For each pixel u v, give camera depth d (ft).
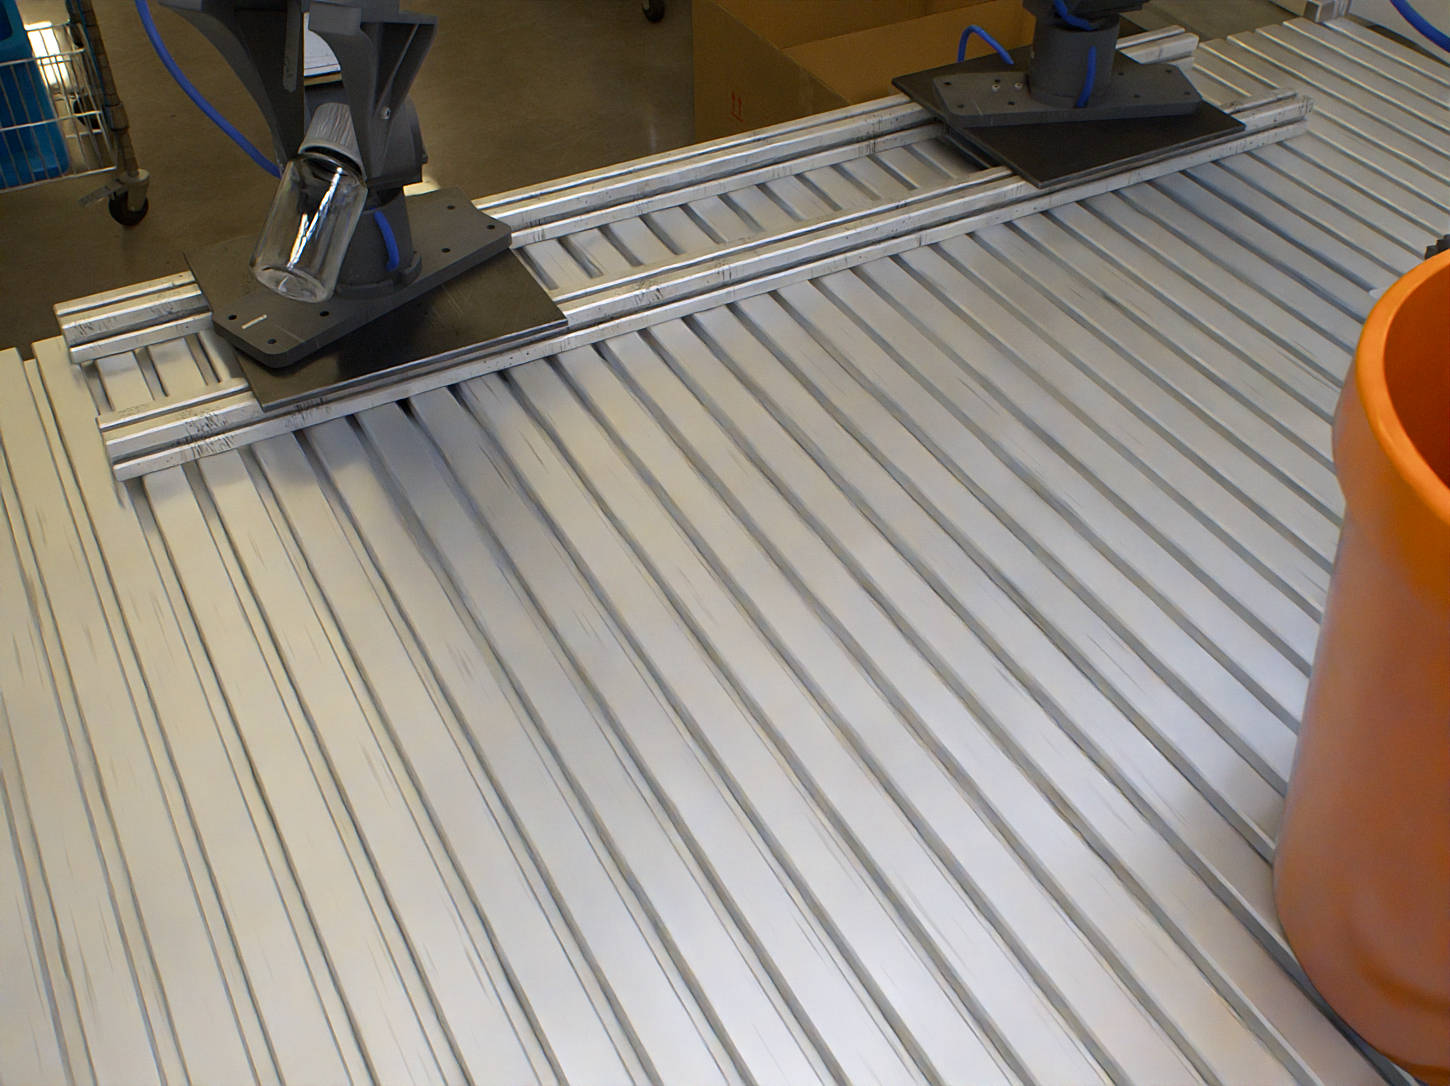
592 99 10.685
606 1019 2.090
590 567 2.720
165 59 2.877
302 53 2.341
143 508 2.900
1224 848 2.260
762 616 2.631
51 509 2.838
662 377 3.157
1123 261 3.502
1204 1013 2.054
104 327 3.164
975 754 2.395
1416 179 3.796
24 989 2.079
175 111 10.536
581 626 2.608
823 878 2.218
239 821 2.294
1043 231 3.603
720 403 3.089
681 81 10.903
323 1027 2.037
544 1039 2.028
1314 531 2.796
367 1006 2.061
